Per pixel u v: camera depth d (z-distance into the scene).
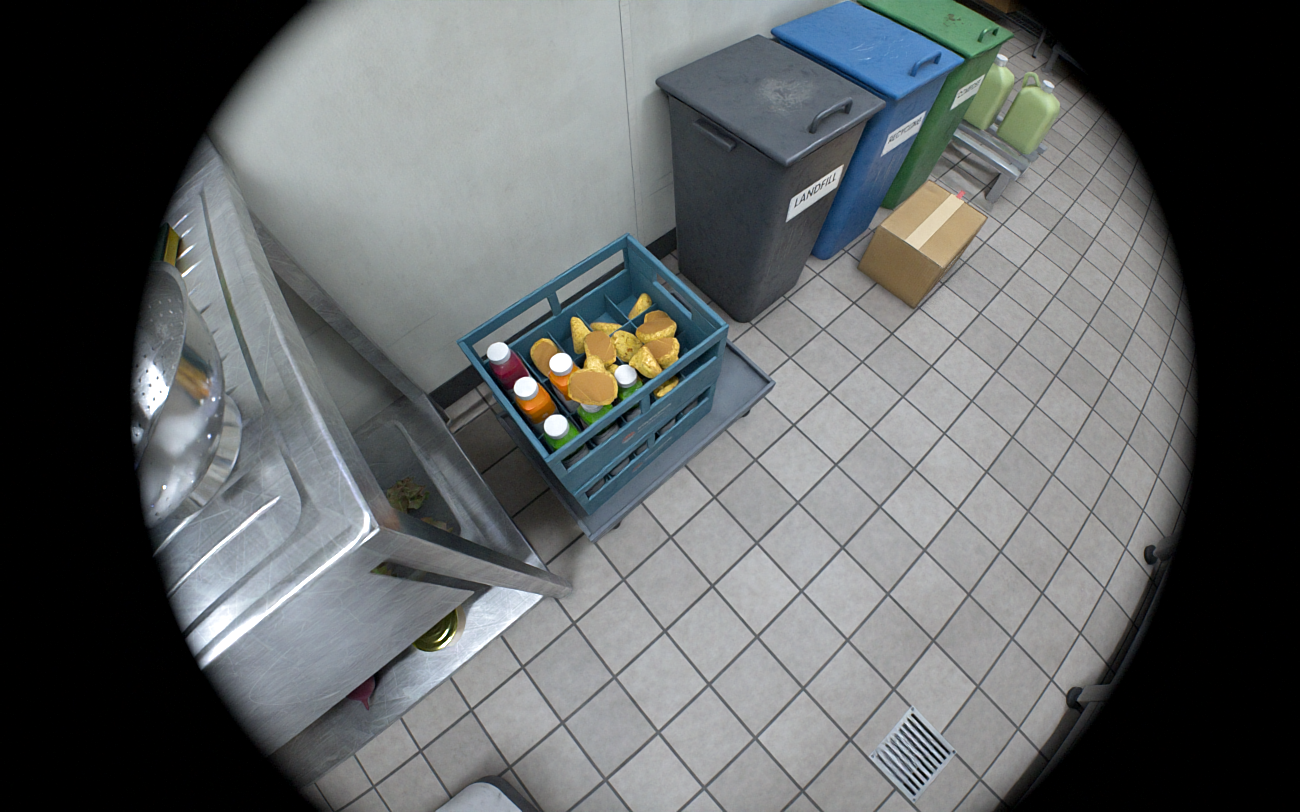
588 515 1.074
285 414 0.366
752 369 1.234
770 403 1.358
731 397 1.200
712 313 0.840
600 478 0.936
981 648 1.062
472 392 1.386
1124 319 1.486
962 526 1.195
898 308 1.499
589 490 1.026
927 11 1.199
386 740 0.990
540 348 0.959
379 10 0.584
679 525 1.211
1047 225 1.678
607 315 1.068
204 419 0.285
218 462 0.340
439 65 0.711
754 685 1.048
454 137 0.824
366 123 0.697
